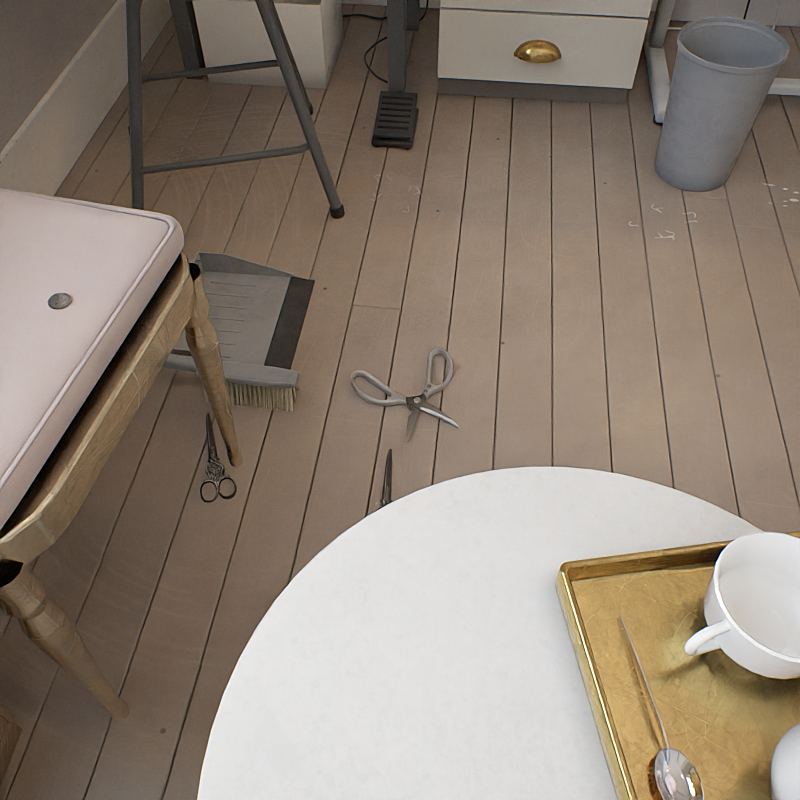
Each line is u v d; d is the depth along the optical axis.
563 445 1.230
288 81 1.411
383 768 0.529
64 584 1.084
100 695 0.897
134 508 1.161
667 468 1.201
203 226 1.577
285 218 1.591
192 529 1.138
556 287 1.458
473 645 0.583
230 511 1.156
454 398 1.291
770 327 1.390
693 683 0.558
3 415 0.679
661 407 1.277
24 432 0.675
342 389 1.304
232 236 1.556
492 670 0.571
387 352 1.356
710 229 1.563
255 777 0.526
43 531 0.682
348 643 0.584
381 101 1.765
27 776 0.928
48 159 1.605
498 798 0.517
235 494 1.175
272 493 1.176
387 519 0.651
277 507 1.161
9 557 0.669
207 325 0.978
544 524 0.647
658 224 1.573
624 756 0.506
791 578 0.580
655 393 1.296
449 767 0.529
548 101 1.867
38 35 1.555
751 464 1.205
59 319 0.747
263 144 1.759
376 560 0.627
